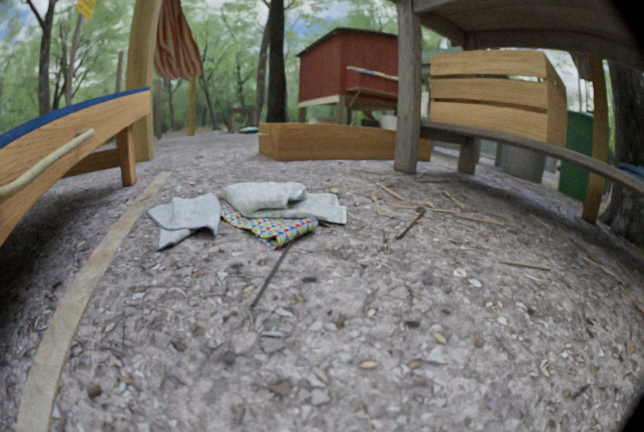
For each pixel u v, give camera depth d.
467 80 0.587
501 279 0.239
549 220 0.459
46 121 0.156
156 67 2.058
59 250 0.257
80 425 0.066
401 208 0.478
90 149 0.291
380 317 0.200
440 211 0.472
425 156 1.270
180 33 1.565
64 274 0.209
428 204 0.514
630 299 0.106
